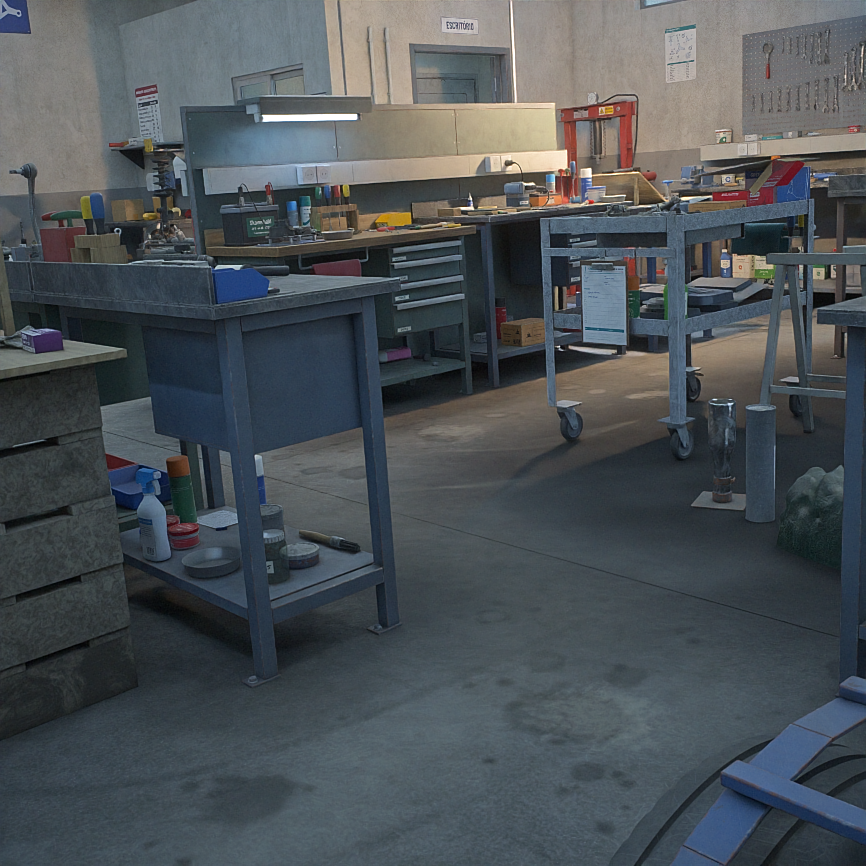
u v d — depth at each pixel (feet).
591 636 8.509
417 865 5.818
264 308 7.543
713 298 14.385
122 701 7.944
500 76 29.468
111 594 7.884
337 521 11.841
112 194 32.796
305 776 6.770
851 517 6.960
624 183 21.256
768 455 10.718
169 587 10.189
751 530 10.674
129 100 32.639
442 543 10.900
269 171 16.684
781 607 8.814
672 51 28.634
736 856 2.680
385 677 8.046
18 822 6.477
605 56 30.242
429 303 17.243
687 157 28.965
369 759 6.918
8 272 9.739
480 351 19.019
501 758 6.826
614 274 13.159
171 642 8.934
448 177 19.245
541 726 7.184
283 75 27.025
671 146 29.261
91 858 6.074
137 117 32.495
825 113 25.842
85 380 7.537
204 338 7.966
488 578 9.874
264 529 8.973
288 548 8.967
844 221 18.678
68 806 6.612
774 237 15.155
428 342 19.863
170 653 8.720
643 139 29.878
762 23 26.618
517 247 20.408
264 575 7.957
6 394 7.172
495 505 12.030
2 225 30.677
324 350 8.241
